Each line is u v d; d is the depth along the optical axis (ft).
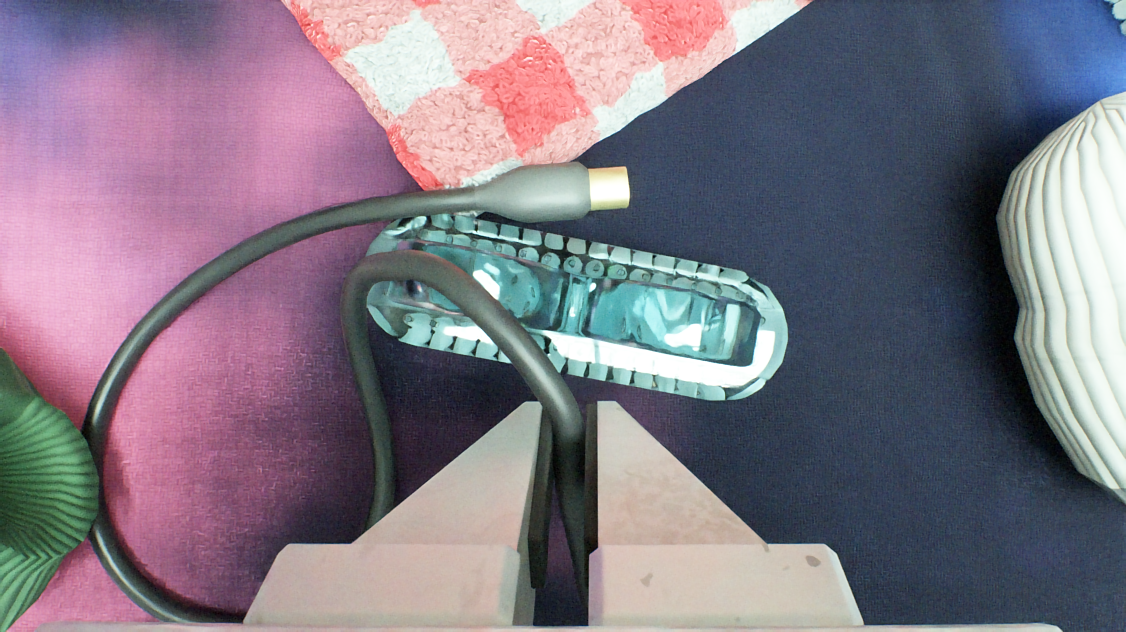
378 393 0.525
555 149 0.519
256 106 0.561
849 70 0.583
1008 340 0.584
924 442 0.579
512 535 0.276
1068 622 0.582
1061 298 0.481
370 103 0.510
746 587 0.231
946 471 0.579
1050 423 0.541
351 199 0.563
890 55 0.584
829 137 0.581
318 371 0.559
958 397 0.581
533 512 0.323
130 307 0.553
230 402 0.555
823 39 0.582
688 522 0.283
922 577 0.577
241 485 0.554
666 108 0.575
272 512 0.555
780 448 0.574
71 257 0.552
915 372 0.580
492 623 0.223
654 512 0.291
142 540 0.550
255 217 0.559
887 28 0.585
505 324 0.363
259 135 0.560
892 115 0.583
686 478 0.317
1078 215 0.460
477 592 0.231
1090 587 0.583
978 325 0.583
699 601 0.227
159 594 0.539
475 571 0.239
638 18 0.509
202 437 0.554
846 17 0.583
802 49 0.581
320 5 0.507
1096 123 0.477
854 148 0.581
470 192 0.479
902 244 0.582
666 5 0.513
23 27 0.554
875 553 0.575
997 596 0.579
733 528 0.279
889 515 0.577
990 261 0.585
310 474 0.557
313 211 0.561
